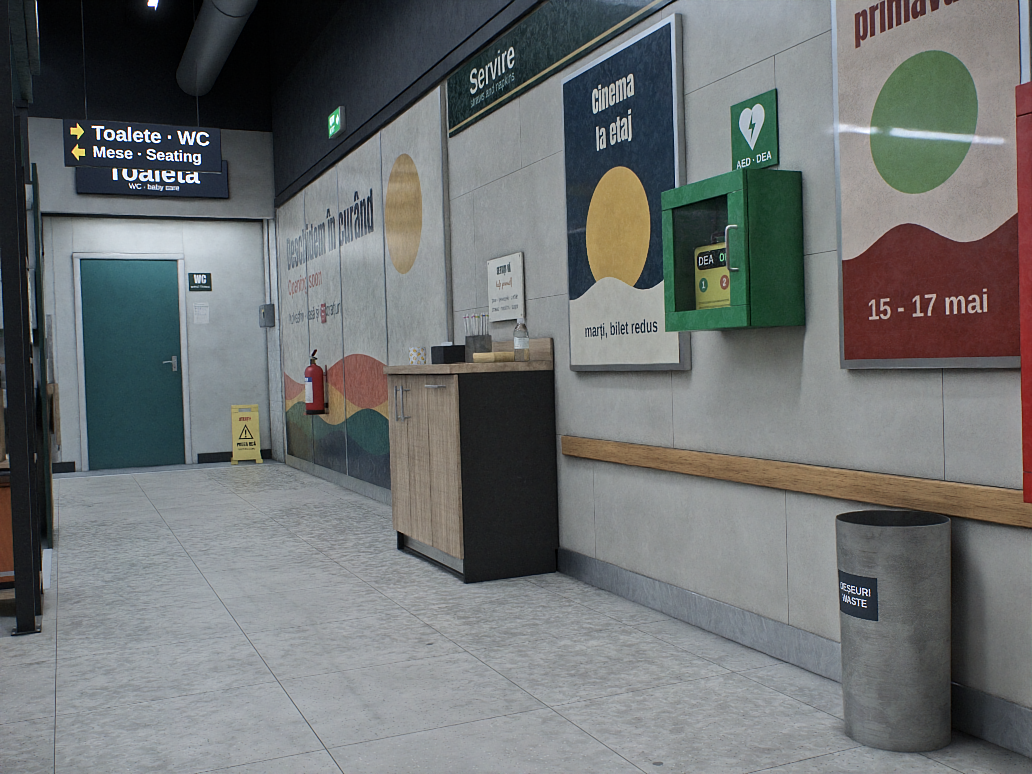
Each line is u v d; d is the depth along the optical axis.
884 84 2.557
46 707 2.833
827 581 2.869
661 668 3.010
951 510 2.430
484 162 5.025
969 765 2.243
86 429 9.700
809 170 2.871
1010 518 2.279
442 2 5.414
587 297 4.034
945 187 2.395
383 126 6.525
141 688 2.976
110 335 9.782
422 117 5.746
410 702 2.778
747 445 3.181
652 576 3.729
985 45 2.277
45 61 8.972
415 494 4.741
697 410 3.424
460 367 4.223
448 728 2.571
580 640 3.337
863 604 2.356
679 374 3.515
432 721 2.625
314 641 3.427
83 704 2.848
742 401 3.195
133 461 9.878
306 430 8.801
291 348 9.238
